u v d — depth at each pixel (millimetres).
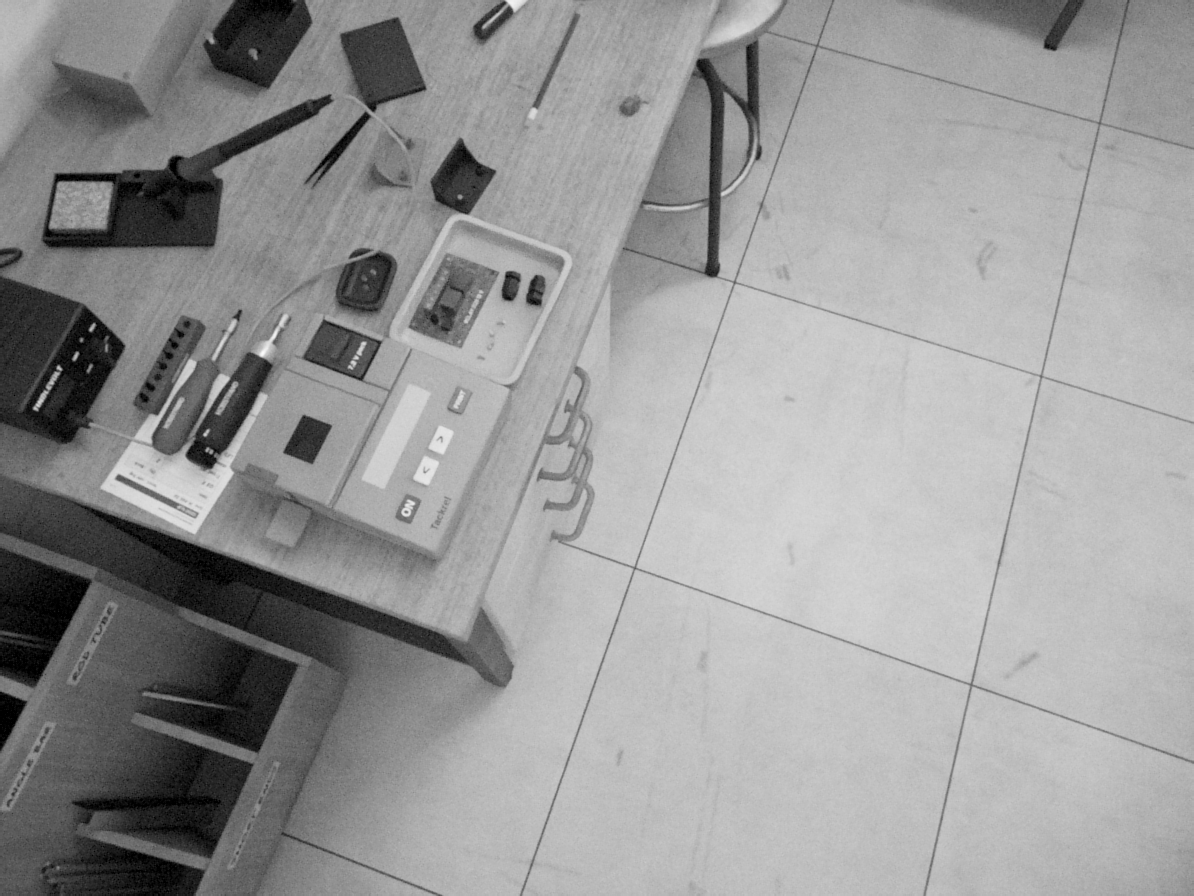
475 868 1643
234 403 970
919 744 1706
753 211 2056
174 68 1129
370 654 1759
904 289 1995
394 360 956
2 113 1097
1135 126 2122
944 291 1994
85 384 971
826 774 1690
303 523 936
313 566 946
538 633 1770
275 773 1497
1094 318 1973
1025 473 1867
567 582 1800
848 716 1722
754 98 1894
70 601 1456
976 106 2140
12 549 1209
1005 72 2169
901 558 1813
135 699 1358
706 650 1759
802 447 1885
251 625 1777
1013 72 2169
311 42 1150
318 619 1780
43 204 1079
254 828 1487
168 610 1399
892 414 1907
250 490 972
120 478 975
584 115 1116
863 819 1667
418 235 1065
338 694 1678
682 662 1753
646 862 1645
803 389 1924
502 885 1635
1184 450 1881
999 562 1811
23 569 1330
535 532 1385
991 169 2088
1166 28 2206
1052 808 1672
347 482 916
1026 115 2132
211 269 1052
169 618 1377
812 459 1877
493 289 1039
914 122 2127
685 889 1632
